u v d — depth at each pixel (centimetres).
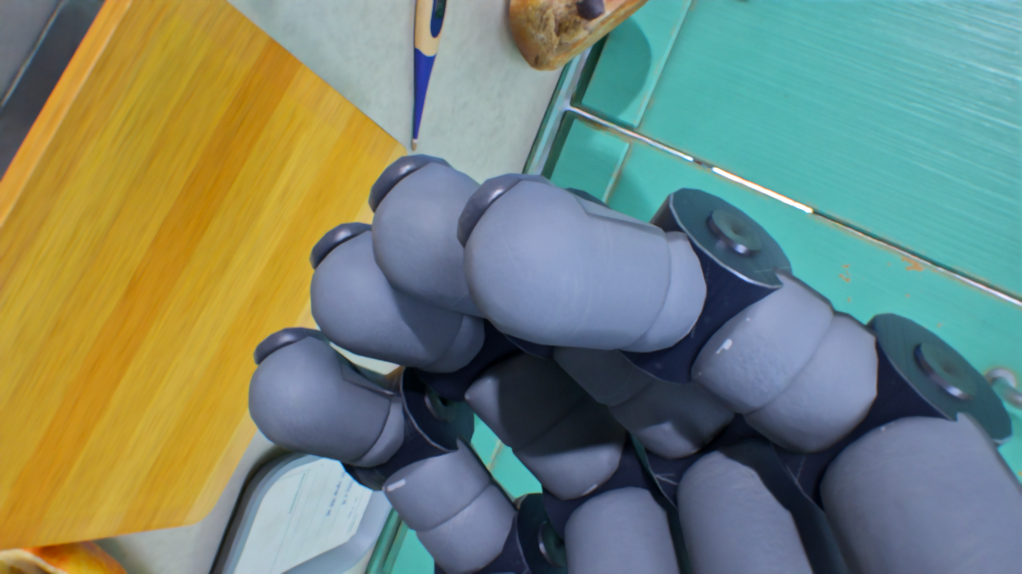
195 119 22.8
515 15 43.3
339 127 28.6
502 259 5.0
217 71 22.7
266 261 28.7
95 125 20.2
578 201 5.2
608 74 53.5
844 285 48.0
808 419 5.7
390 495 9.6
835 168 47.7
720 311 5.7
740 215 6.4
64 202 20.4
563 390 8.8
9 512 23.7
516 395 8.8
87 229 21.4
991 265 44.0
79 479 25.6
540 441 8.9
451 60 43.1
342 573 64.5
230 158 24.8
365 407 8.7
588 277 5.0
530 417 8.8
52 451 24.0
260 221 27.4
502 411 8.9
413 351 8.2
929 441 5.2
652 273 5.3
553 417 8.8
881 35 45.8
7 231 19.4
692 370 6.2
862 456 5.4
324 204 30.0
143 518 29.4
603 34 46.7
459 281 6.5
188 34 21.3
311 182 28.7
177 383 27.6
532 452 9.0
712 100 51.0
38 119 19.5
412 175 6.7
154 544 40.6
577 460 8.9
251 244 27.5
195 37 21.5
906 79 45.3
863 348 5.6
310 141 27.6
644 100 52.4
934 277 45.5
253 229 27.2
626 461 8.9
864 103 46.6
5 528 23.8
